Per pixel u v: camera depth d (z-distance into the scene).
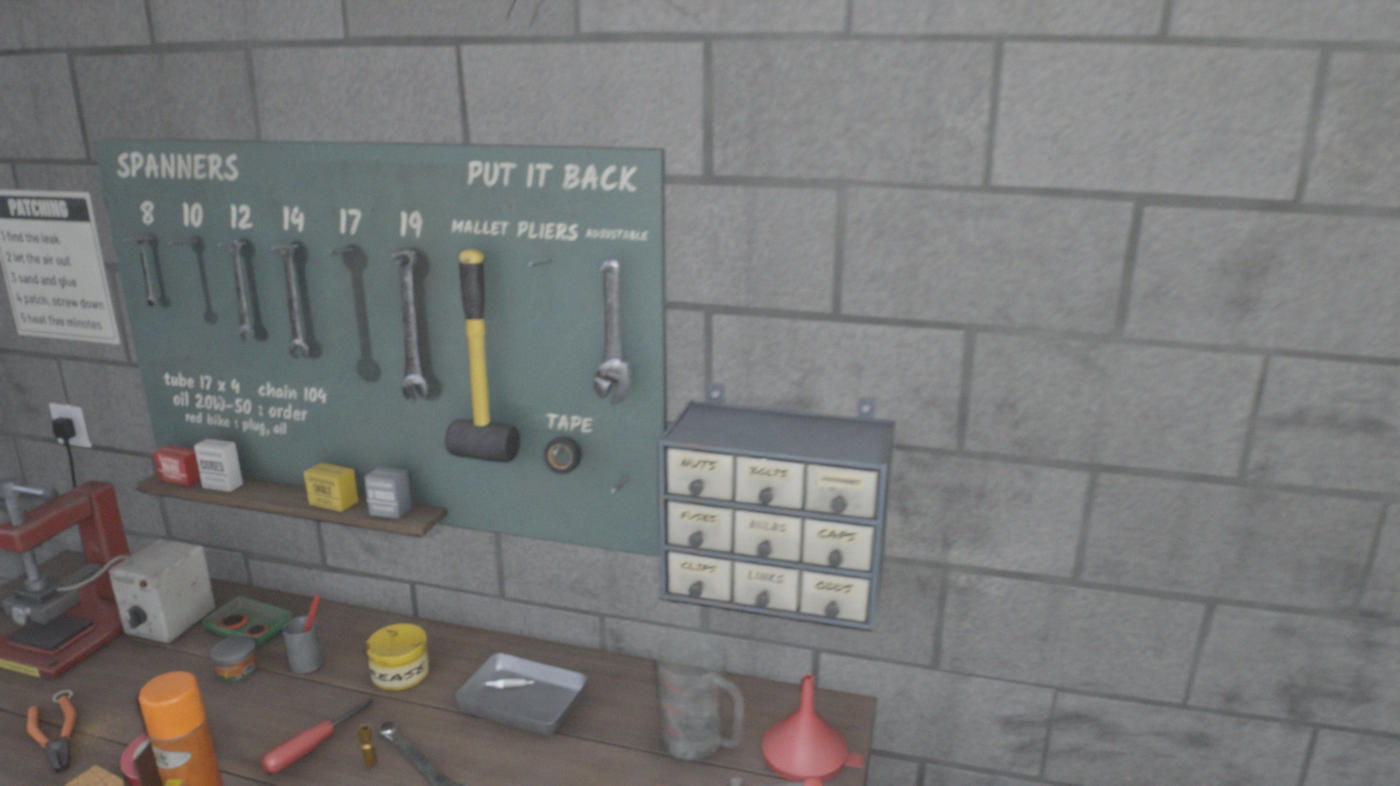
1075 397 1.189
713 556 1.365
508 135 1.280
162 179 1.442
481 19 1.235
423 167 1.311
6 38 1.458
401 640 1.428
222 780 1.222
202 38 1.360
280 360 1.496
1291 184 1.039
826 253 1.215
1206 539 1.203
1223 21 1.005
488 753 1.280
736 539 1.223
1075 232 1.122
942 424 1.250
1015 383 1.204
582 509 1.432
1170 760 1.325
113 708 1.354
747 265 1.250
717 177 1.223
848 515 1.170
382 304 1.406
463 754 1.278
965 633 1.345
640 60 1.196
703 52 1.173
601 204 1.257
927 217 1.164
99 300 1.581
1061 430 1.208
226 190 1.415
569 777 1.238
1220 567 1.210
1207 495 1.184
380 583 1.625
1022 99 1.089
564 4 1.198
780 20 1.133
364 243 1.379
